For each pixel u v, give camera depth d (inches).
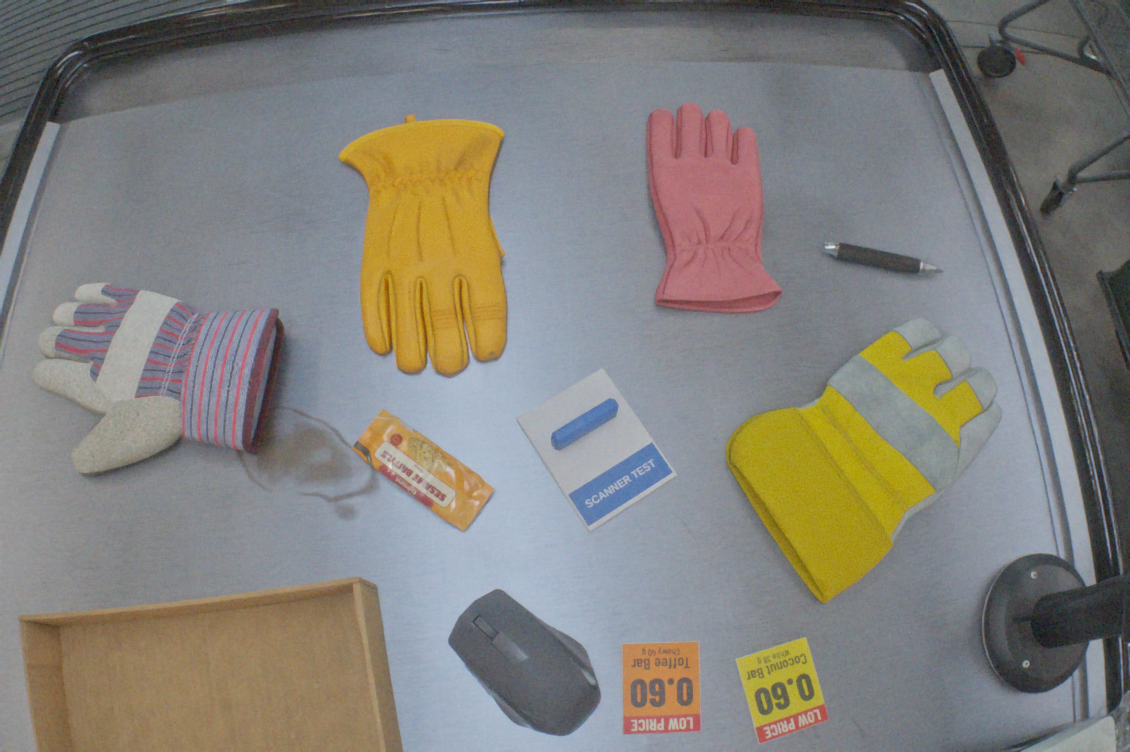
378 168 26.79
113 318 23.90
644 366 24.90
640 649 21.53
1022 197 26.34
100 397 22.80
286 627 21.46
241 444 22.12
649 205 27.23
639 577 22.40
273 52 30.77
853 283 26.21
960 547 22.70
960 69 28.90
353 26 31.30
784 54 31.01
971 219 27.45
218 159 27.94
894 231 27.09
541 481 23.45
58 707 19.52
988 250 26.94
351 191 27.33
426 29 31.18
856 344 25.32
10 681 20.28
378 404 24.29
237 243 26.49
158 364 22.98
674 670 21.30
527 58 30.53
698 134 27.68
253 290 25.78
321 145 28.14
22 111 71.85
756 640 21.70
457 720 20.76
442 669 21.30
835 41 31.50
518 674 19.86
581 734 20.67
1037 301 25.20
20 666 20.52
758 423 23.44
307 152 28.01
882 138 28.78
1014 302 26.10
